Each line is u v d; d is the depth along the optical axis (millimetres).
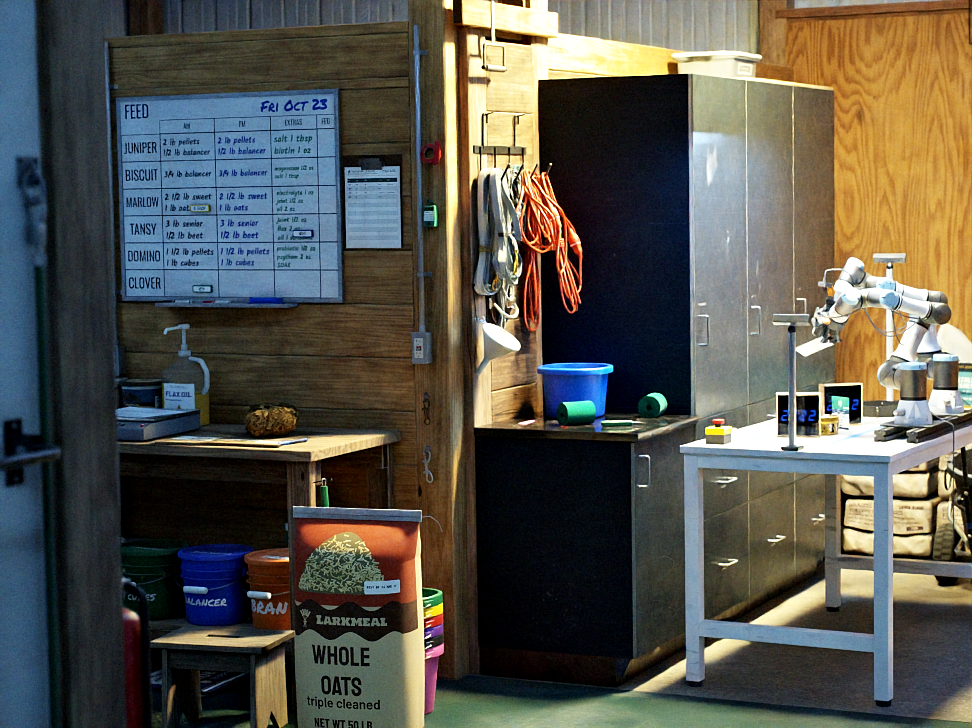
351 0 11647
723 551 7831
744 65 8845
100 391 3384
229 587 7097
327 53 7313
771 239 8257
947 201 10125
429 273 7207
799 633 6936
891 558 6800
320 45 7323
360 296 7336
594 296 7669
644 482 7121
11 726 3226
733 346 7883
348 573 6279
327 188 7343
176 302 7609
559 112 7670
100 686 3401
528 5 7645
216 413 7635
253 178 7470
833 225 8999
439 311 7205
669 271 7535
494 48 7370
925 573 8155
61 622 3339
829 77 10327
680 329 7535
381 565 6267
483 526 7301
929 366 7581
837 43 10296
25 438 3183
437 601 6779
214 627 6775
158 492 7773
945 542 8785
